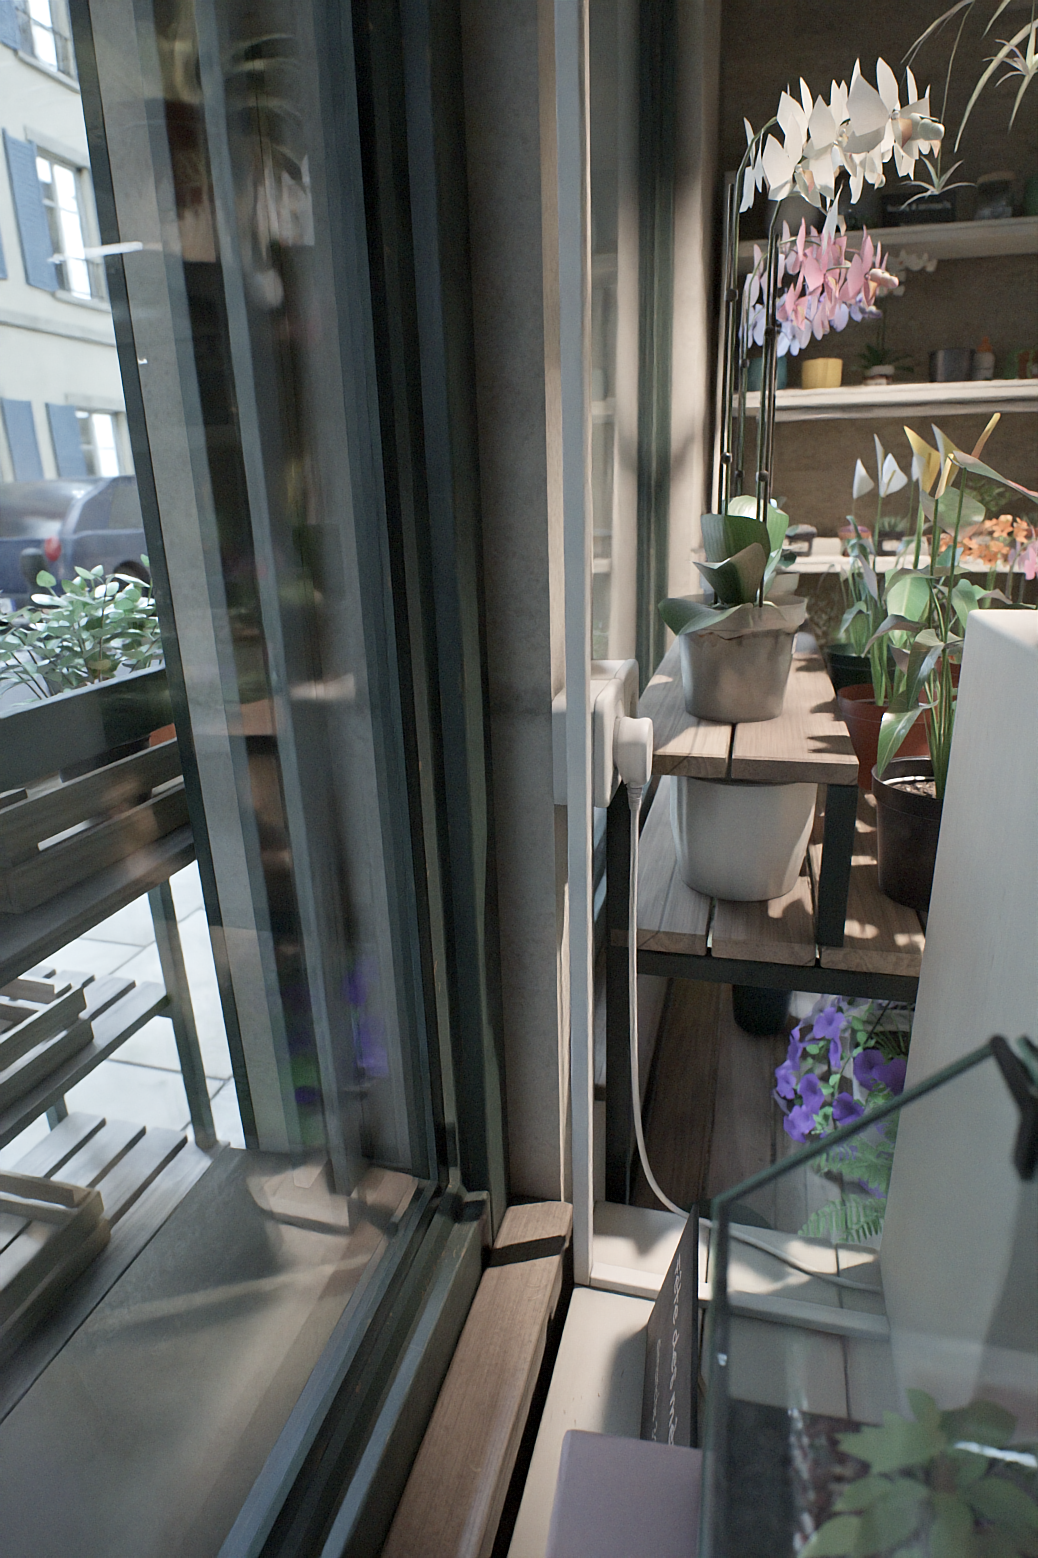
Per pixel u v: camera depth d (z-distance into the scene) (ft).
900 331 6.400
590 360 2.197
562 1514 1.099
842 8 5.855
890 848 2.478
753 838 2.452
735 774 2.200
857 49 5.918
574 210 1.517
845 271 3.231
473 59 1.611
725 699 2.483
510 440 1.819
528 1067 2.324
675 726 2.474
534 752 2.030
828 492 6.878
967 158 5.956
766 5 5.972
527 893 2.154
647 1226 2.508
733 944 2.351
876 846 2.913
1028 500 6.526
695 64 4.862
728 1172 3.778
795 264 2.962
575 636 1.763
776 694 2.502
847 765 2.118
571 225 1.526
